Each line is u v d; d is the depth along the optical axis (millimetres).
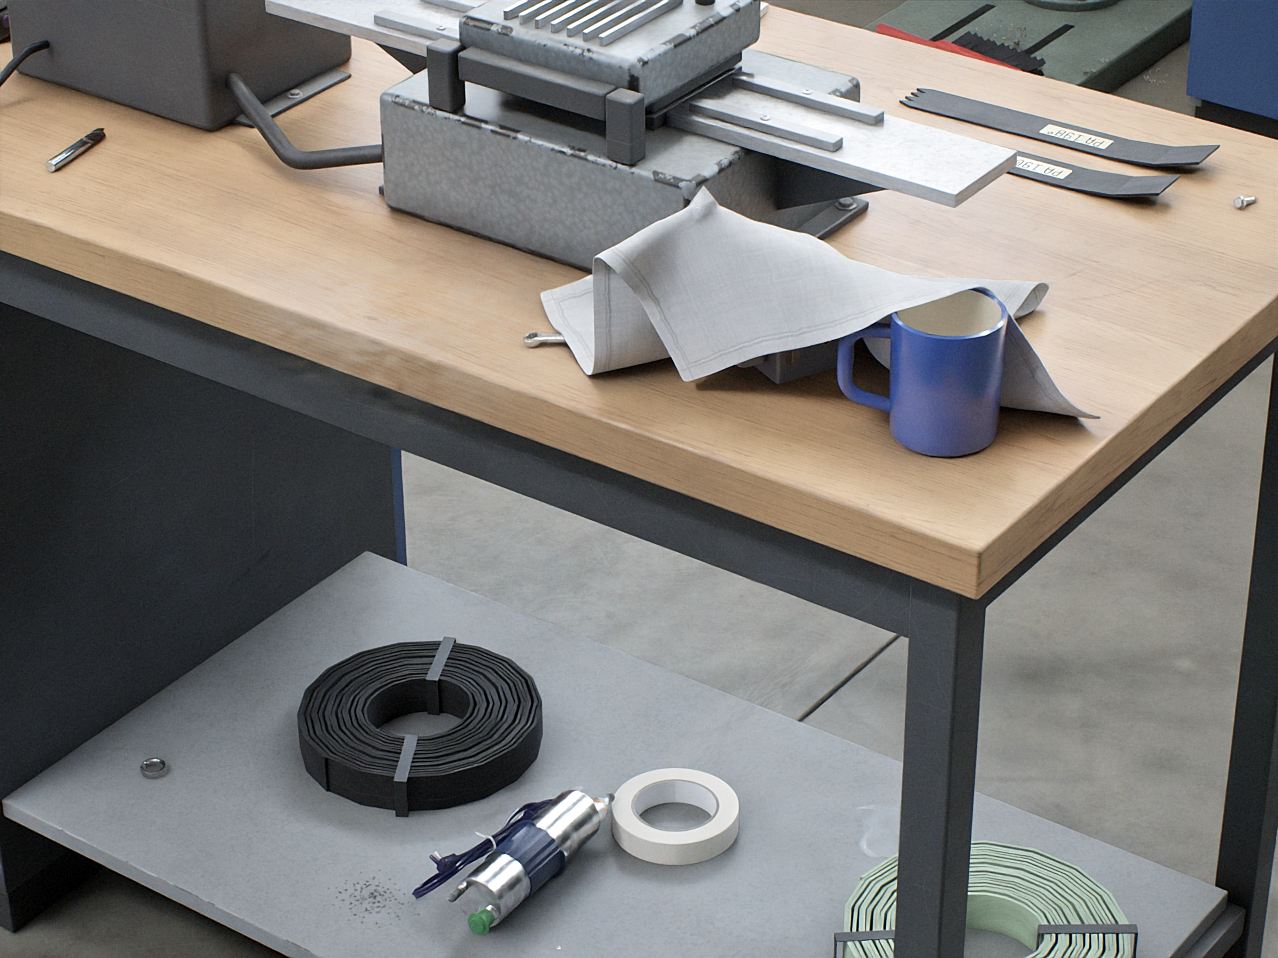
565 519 3794
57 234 2548
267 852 2983
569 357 2337
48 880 3179
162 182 2611
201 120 2684
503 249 2488
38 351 2911
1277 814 2868
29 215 2567
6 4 2870
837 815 3004
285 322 2424
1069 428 2229
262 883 2943
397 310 2407
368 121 2699
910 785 2274
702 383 2298
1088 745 3375
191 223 2544
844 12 5077
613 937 2862
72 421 2979
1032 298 2375
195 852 2986
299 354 2431
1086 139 2624
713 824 2957
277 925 2891
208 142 2674
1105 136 2629
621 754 3098
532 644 3264
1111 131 2643
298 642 3281
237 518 3229
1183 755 3354
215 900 2924
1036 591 3631
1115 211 2516
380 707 3139
